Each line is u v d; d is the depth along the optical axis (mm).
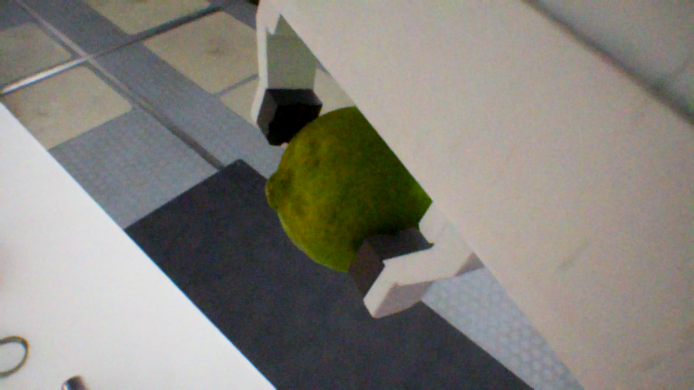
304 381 1152
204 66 1969
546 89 71
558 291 72
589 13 67
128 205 1461
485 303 1345
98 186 1500
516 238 77
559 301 72
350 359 1199
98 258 349
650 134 60
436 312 1310
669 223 59
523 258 76
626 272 64
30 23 2070
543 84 71
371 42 101
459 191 86
